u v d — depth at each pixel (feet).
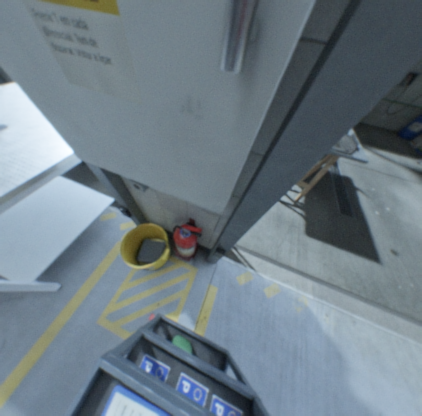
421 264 4.803
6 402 2.511
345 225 5.465
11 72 0.926
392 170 8.020
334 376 3.071
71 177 4.643
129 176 1.422
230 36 0.315
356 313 3.794
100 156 1.334
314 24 0.632
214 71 0.519
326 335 3.466
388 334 3.591
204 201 1.242
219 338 3.256
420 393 3.041
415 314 3.909
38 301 3.342
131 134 0.943
